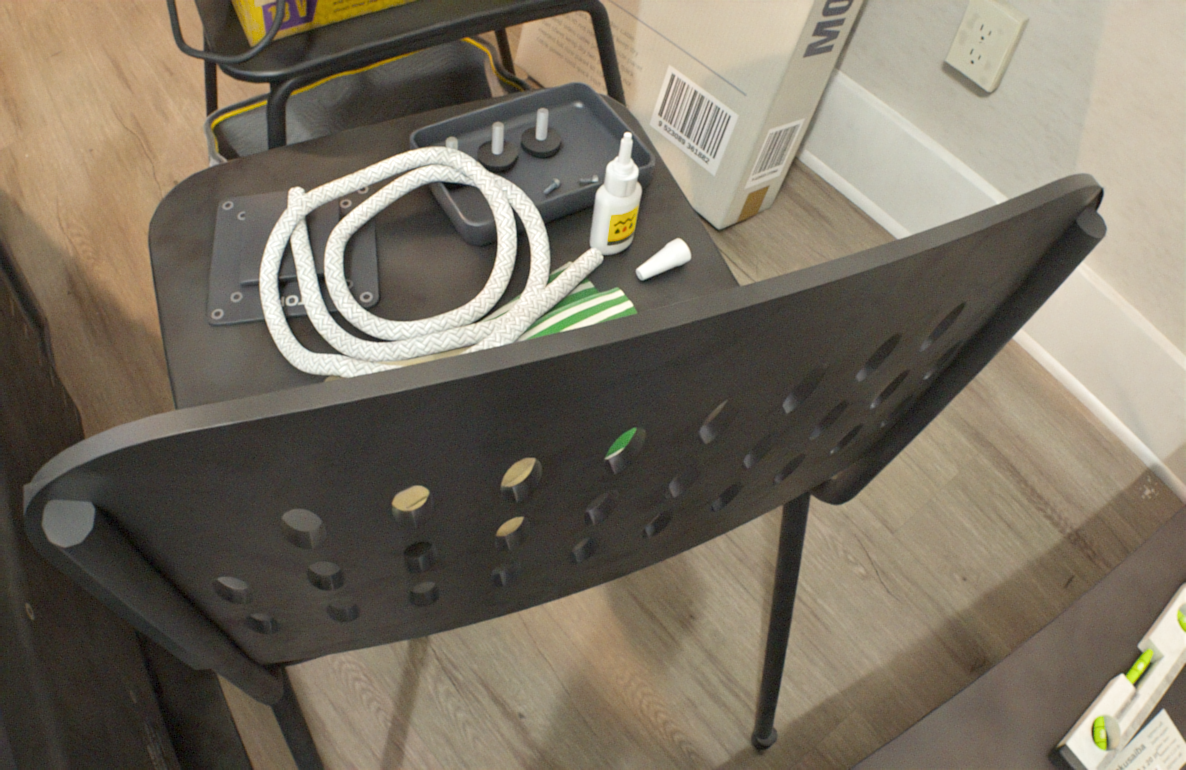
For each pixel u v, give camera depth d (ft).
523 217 1.947
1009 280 1.053
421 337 1.749
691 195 4.120
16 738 1.455
